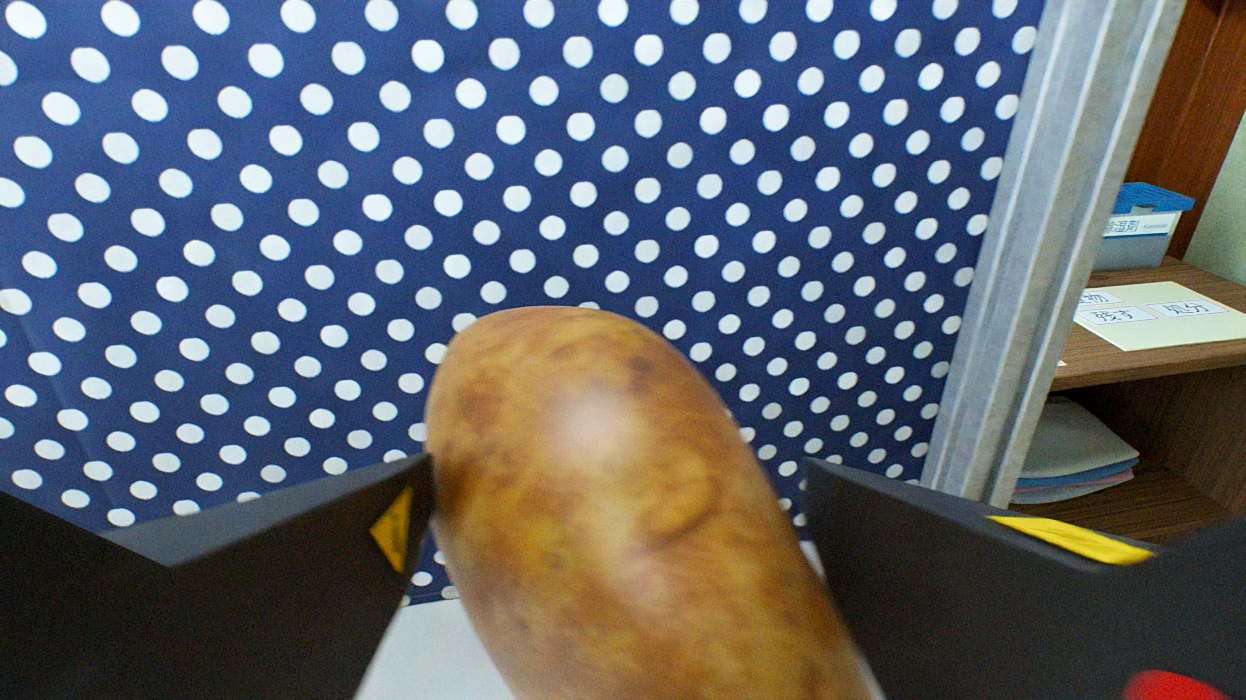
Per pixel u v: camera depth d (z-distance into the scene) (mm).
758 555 87
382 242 315
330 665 75
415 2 272
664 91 308
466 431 104
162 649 51
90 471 340
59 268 292
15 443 325
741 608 83
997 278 379
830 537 97
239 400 338
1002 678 64
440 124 295
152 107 271
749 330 380
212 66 268
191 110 274
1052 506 916
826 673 84
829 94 324
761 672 81
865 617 88
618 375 98
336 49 274
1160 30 300
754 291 368
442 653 397
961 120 344
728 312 371
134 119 271
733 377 393
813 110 326
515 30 284
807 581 91
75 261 292
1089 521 890
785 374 400
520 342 108
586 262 340
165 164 281
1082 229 345
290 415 348
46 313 300
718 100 315
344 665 78
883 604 83
